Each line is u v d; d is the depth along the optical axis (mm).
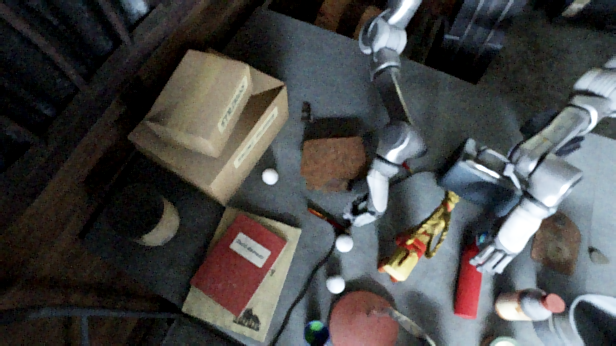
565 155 910
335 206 904
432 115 1022
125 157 949
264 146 947
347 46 1135
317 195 916
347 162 902
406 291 815
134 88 863
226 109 742
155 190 773
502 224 685
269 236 842
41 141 682
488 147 803
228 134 798
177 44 954
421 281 825
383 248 858
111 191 881
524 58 2359
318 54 1120
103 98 780
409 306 801
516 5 1042
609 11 2367
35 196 702
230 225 866
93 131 796
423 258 848
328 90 1060
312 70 1093
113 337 1272
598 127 2116
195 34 1011
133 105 887
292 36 1153
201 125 716
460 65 1342
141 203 761
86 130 770
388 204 906
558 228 871
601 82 742
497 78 2274
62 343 1001
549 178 614
